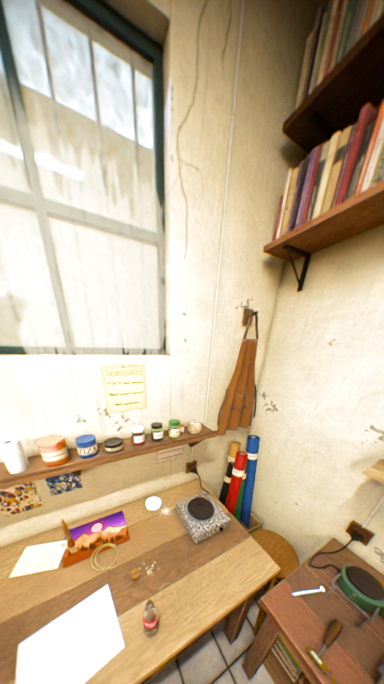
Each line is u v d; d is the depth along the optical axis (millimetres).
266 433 1316
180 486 1300
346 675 590
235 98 654
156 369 908
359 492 889
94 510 1065
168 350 926
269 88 687
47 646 597
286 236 778
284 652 987
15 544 902
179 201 694
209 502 1058
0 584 750
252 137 722
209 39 573
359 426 845
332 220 660
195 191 705
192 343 943
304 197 725
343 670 599
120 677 543
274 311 1107
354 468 890
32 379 698
